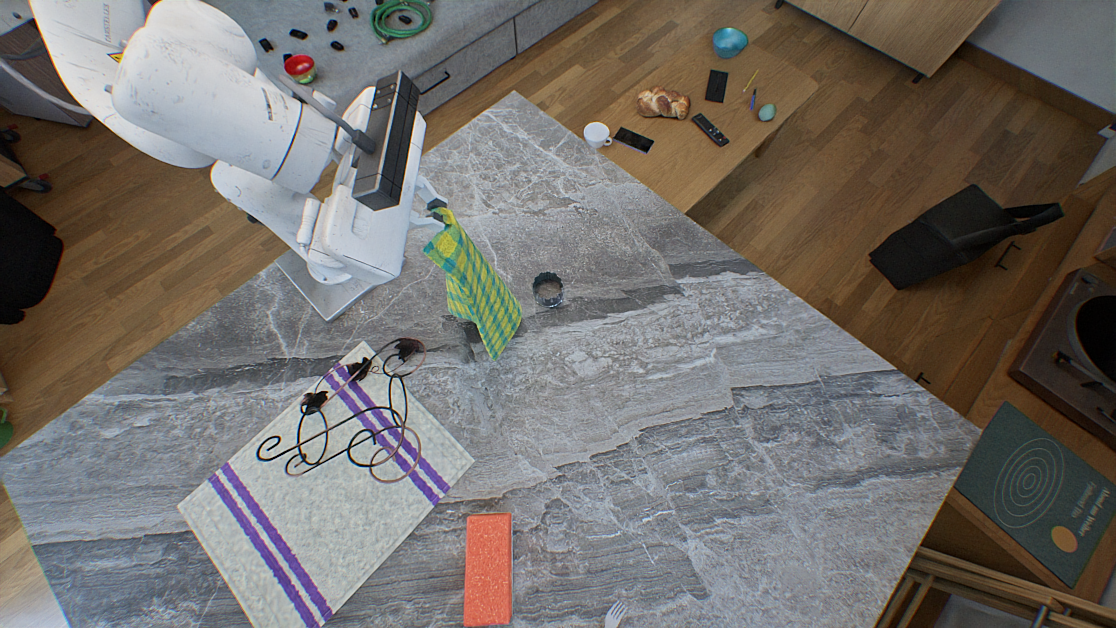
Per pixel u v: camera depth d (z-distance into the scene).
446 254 0.485
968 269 1.892
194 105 0.306
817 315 0.873
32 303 1.816
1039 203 2.031
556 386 0.816
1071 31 2.071
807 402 0.803
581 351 0.844
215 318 0.874
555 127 1.076
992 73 2.362
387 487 0.744
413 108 0.379
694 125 1.675
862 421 0.789
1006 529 1.042
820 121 2.240
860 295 1.844
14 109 2.172
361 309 0.881
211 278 1.884
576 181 1.009
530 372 0.827
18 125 2.244
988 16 2.239
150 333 1.783
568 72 2.389
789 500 0.737
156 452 0.771
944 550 1.223
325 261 0.379
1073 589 0.997
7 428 1.608
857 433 0.781
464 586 0.689
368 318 0.873
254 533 0.716
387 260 0.409
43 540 0.716
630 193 0.995
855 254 1.924
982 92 2.320
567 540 0.714
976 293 1.674
